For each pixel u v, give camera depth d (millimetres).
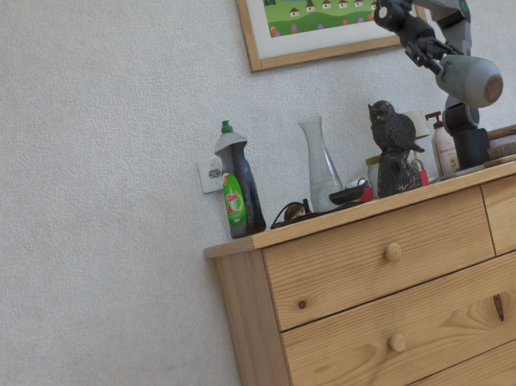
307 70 1753
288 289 1155
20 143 1507
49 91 1540
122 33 1610
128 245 1558
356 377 1176
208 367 1585
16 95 1516
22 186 1498
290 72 1737
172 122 1624
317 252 1179
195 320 1588
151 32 1633
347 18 1793
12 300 1464
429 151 1843
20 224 1488
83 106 1561
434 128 1740
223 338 1604
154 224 1583
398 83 1836
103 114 1574
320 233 1185
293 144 1717
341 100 1775
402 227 1238
